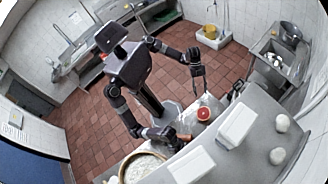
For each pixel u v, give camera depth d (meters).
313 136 0.183
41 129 1.947
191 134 0.868
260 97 0.395
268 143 0.313
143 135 0.804
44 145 1.775
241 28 1.877
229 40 2.253
